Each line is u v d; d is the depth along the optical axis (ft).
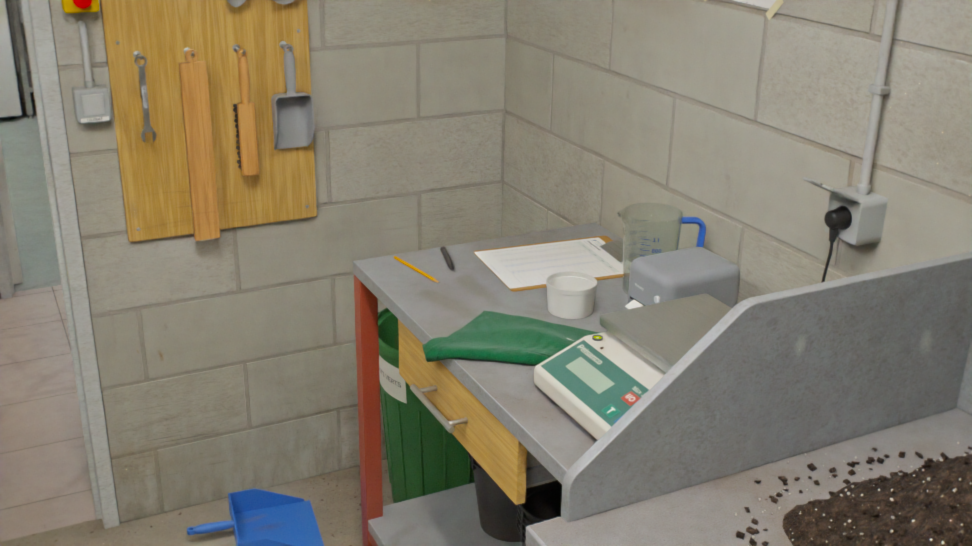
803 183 6.175
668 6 7.063
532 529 4.282
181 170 8.278
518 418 5.424
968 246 5.202
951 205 5.255
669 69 7.163
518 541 7.840
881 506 4.059
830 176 5.971
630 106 7.649
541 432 5.300
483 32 9.082
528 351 5.990
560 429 5.330
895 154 5.525
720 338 4.349
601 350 5.567
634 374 5.319
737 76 6.550
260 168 8.559
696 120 6.986
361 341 7.504
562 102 8.502
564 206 8.735
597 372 5.422
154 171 8.187
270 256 8.924
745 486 4.590
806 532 4.224
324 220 9.030
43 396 11.211
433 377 6.381
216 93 8.191
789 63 6.124
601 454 4.277
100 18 7.683
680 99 7.120
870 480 4.365
